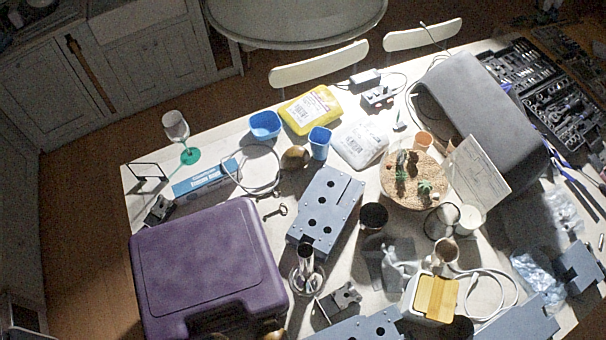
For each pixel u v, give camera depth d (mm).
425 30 1348
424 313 760
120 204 2045
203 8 2210
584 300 831
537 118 1135
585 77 1324
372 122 1124
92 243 1907
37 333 1337
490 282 882
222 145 1125
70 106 2049
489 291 869
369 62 2661
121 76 2079
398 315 794
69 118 2115
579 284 803
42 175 2167
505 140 912
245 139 1135
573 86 1234
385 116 1182
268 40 245
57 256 1855
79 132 2296
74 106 2067
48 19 1647
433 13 3050
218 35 2687
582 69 1353
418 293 775
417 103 1210
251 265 812
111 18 1711
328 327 838
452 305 756
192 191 984
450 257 842
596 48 1423
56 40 1644
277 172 1069
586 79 1318
